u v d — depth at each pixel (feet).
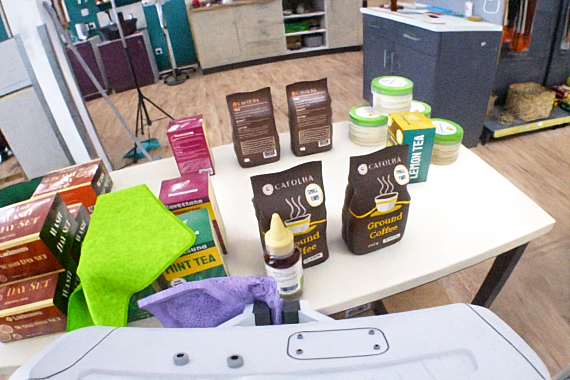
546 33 6.337
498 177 1.972
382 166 1.383
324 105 2.187
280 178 1.304
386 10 6.500
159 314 0.561
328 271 1.536
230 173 2.306
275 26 12.333
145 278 1.159
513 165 6.009
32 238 1.186
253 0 11.427
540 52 6.653
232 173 2.303
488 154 6.412
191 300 0.577
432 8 6.257
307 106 2.164
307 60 13.271
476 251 1.513
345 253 1.616
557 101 7.137
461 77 5.469
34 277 1.304
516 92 6.544
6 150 9.327
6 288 1.261
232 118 2.115
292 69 12.335
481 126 6.340
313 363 0.348
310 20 13.559
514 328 3.338
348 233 1.534
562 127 7.179
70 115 5.172
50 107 4.970
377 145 2.416
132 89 12.947
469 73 5.454
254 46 12.645
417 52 5.596
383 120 2.295
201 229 1.260
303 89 2.162
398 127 1.823
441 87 5.506
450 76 5.403
